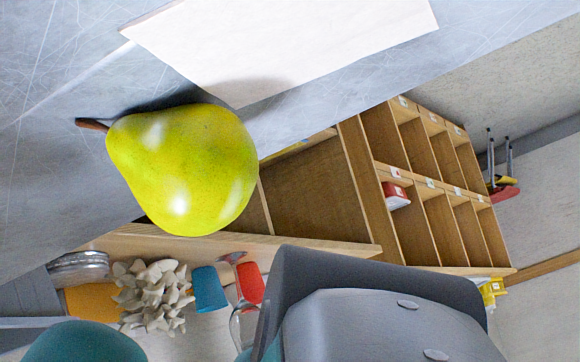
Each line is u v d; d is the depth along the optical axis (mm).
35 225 505
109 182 462
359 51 372
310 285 75
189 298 1389
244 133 363
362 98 438
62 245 571
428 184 2775
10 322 973
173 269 1394
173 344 1815
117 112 368
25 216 481
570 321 3911
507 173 4043
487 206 3470
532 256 4072
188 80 355
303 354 59
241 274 1611
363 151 2393
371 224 2352
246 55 342
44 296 1078
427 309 68
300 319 67
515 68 3052
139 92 353
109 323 1437
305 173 2118
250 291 1594
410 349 57
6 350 1195
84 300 1401
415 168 3009
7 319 970
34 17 266
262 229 1574
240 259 1580
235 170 351
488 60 2890
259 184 1600
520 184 4151
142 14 287
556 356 3932
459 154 3607
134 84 343
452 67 426
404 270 81
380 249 1982
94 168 432
